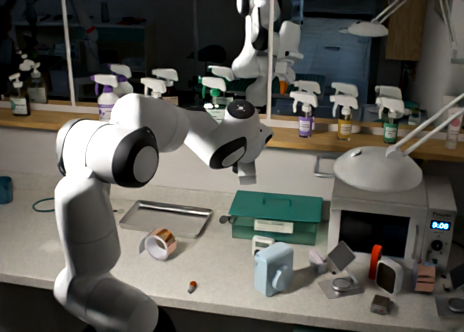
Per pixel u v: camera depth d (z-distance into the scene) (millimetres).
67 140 1099
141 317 1126
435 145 1893
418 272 1689
